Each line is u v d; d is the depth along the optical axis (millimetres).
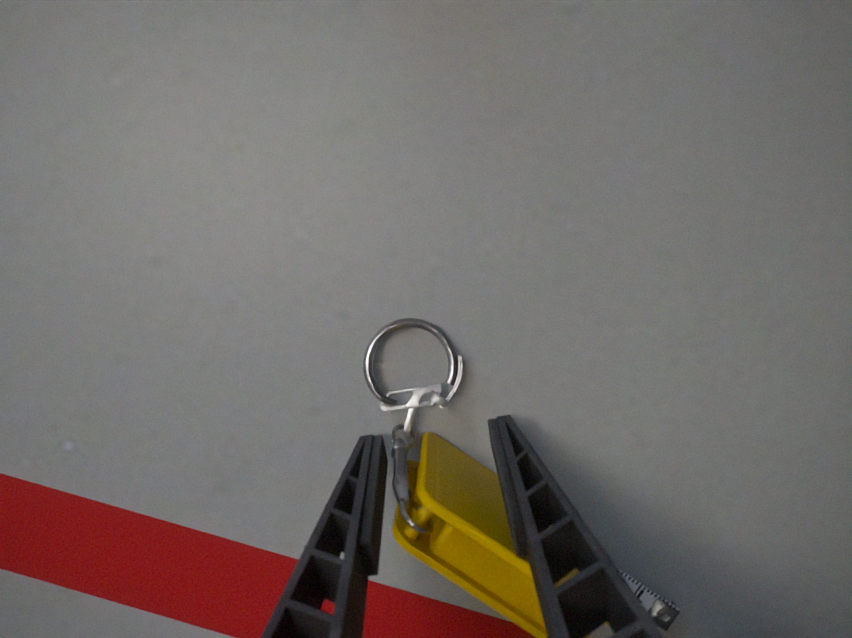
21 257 128
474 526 89
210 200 126
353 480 103
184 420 129
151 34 124
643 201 121
